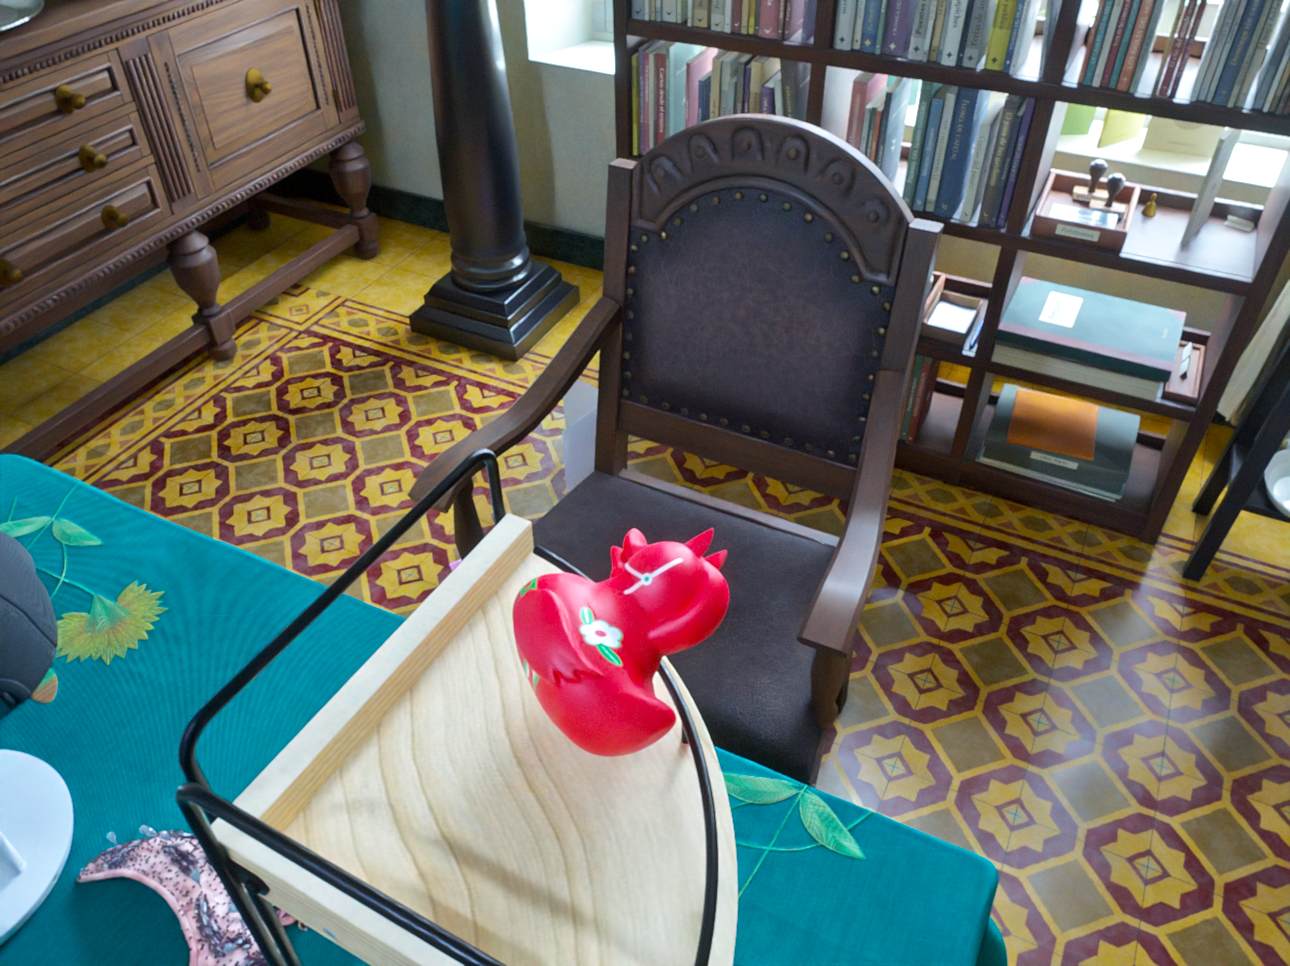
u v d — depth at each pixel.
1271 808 1.605
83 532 1.023
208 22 2.230
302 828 0.400
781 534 1.422
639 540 0.435
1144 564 2.010
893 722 1.735
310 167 3.210
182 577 0.974
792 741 1.162
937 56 1.700
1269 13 1.462
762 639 1.264
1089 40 1.589
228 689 0.369
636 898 0.377
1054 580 1.980
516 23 2.571
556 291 2.690
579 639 0.387
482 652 0.466
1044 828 1.583
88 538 1.017
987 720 1.736
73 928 0.718
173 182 2.263
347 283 2.868
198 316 2.507
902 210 1.170
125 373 2.347
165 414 2.413
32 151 1.960
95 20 1.975
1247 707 1.751
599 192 2.763
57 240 2.060
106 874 0.719
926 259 1.178
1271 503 1.846
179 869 0.712
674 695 0.428
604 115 2.613
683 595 0.403
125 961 0.700
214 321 2.497
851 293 1.239
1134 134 2.186
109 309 2.774
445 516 2.135
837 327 1.256
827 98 1.835
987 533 2.081
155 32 2.120
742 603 1.310
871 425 1.228
